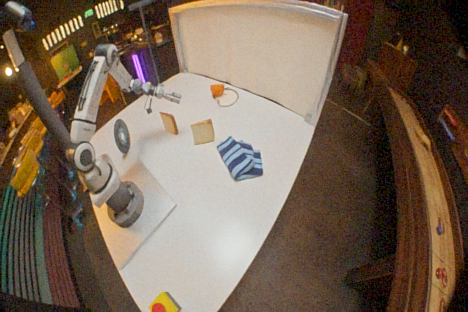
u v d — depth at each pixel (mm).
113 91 2724
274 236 1137
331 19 427
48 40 2015
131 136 816
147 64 1972
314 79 657
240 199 553
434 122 535
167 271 408
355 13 2005
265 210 520
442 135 411
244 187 582
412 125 722
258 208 527
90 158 314
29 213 683
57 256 727
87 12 2714
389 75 1370
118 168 673
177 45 1128
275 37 674
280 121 806
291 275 933
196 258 435
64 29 2344
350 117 2036
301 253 1022
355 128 1867
